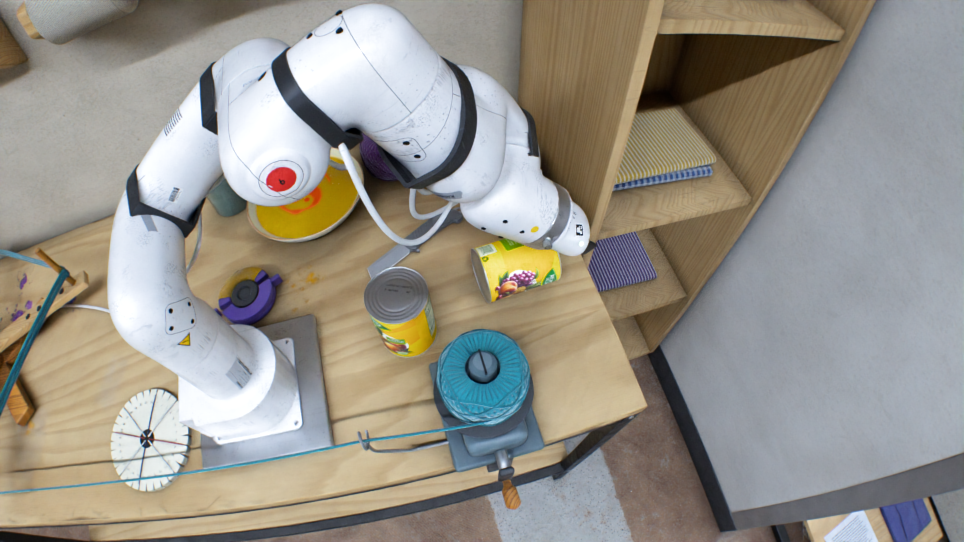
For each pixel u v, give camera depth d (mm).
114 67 511
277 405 492
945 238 394
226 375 419
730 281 905
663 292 1051
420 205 722
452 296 633
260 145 251
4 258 669
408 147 313
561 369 576
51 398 515
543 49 642
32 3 306
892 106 428
